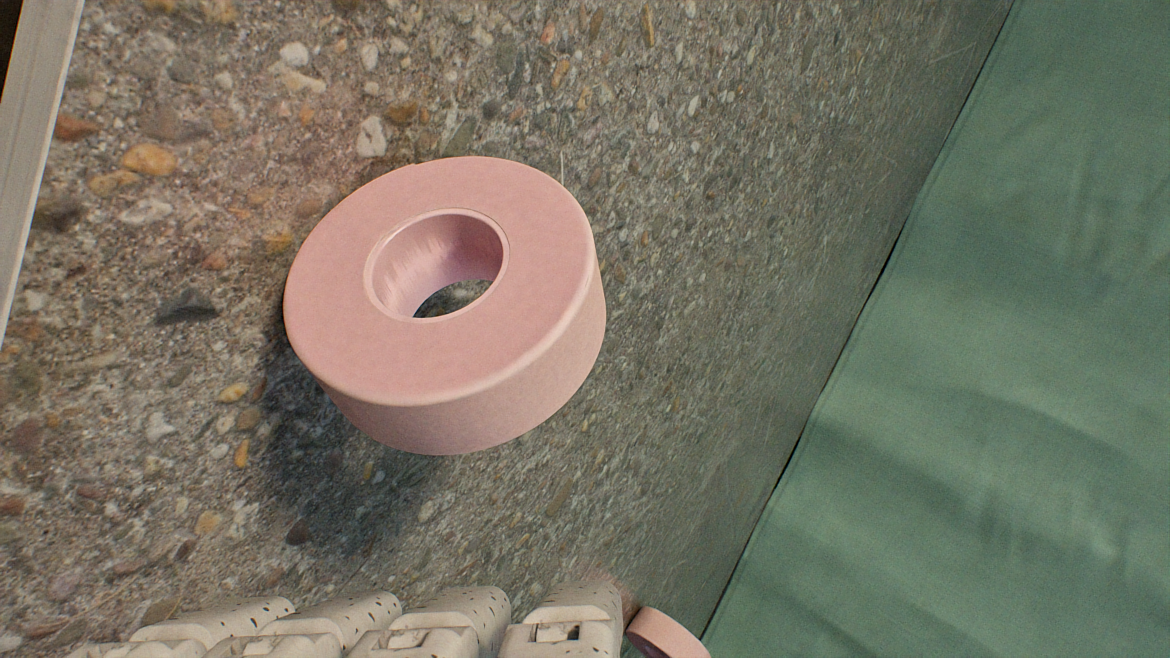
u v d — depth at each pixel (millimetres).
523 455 322
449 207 172
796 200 487
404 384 145
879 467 909
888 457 897
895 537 910
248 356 178
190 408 171
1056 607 829
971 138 860
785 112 400
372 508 247
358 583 260
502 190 173
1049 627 833
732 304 472
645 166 298
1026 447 837
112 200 137
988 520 851
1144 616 786
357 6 160
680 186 333
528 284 156
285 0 147
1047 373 829
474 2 187
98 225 136
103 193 135
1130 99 792
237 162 153
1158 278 771
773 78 366
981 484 851
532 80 218
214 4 136
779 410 758
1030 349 840
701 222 371
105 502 163
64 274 135
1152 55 779
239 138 152
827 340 808
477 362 146
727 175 372
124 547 172
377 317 156
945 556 884
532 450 327
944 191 866
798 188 479
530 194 171
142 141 136
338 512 233
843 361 933
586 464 387
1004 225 836
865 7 431
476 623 111
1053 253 815
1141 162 788
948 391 873
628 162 285
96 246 138
